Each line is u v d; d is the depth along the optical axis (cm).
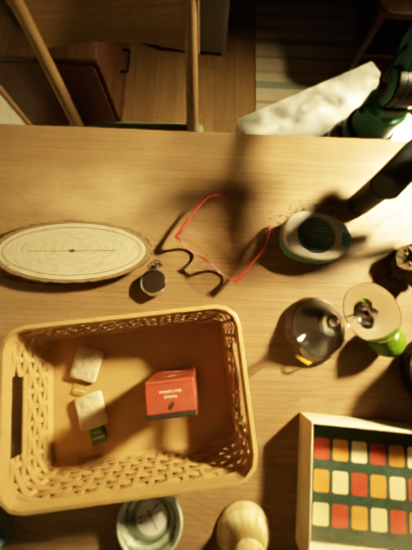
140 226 51.6
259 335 48.3
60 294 48.9
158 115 137.5
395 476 43.8
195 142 55.2
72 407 45.1
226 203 52.9
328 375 47.2
